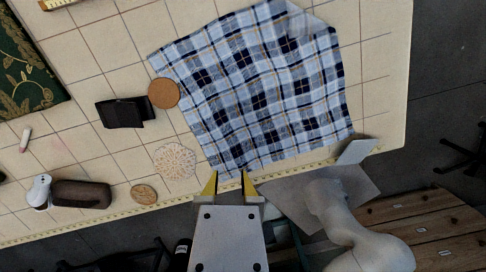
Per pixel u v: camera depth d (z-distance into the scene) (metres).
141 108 0.525
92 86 0.510
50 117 0.539
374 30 0.482
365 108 0.564
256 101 0.542
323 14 0.464
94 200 0.610
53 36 0.461
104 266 1.929
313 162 0.632
